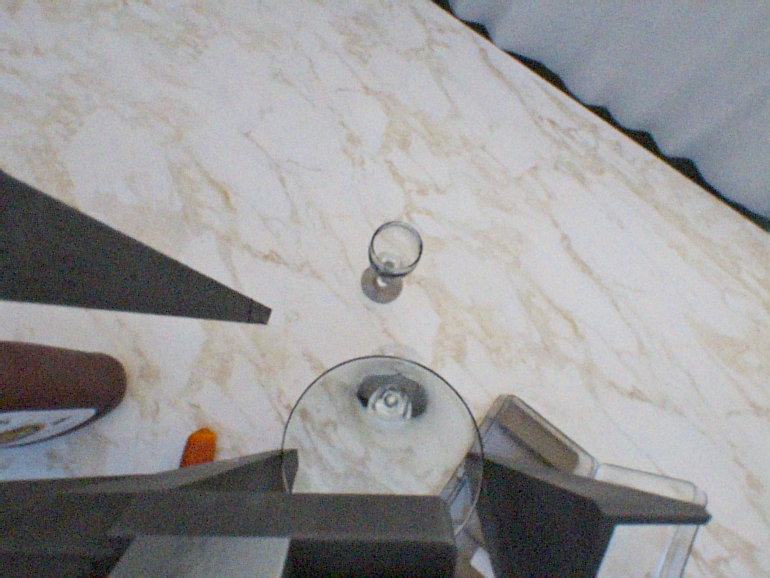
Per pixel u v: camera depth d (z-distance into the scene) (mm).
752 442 373
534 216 419
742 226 460
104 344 314
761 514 352
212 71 416
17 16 401
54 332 312
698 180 547
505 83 476
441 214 402
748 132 417
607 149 467
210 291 84
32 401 207
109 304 59
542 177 438
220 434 306
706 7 355
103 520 52
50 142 362
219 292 87
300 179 390
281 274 355
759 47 358
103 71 395
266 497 51
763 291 433
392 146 420
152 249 64
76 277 52
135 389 307
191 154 380
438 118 442
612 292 403
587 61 448
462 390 347
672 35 387
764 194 446
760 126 406
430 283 375
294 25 454
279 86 423
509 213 415
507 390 353
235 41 433
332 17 467
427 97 450
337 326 348
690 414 373
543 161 446
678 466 354
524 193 427
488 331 368
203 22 435
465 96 459
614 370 375
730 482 357
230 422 310
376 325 354
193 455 275
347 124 420
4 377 193
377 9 483
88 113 378
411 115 438
